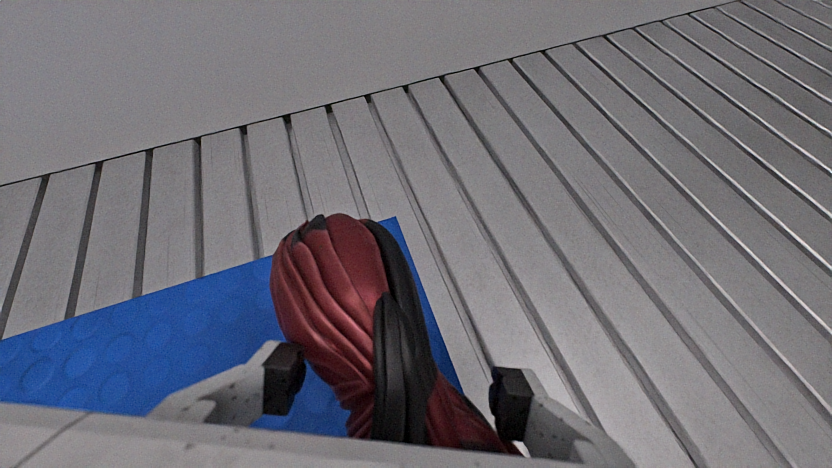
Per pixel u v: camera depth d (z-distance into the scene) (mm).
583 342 237
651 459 201
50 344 238
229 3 262
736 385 221
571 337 239
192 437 61
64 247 285
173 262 276
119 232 292
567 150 335
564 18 397
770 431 207
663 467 199
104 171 330
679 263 268
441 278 264
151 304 253
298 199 308
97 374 227
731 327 241
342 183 317
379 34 329
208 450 58
